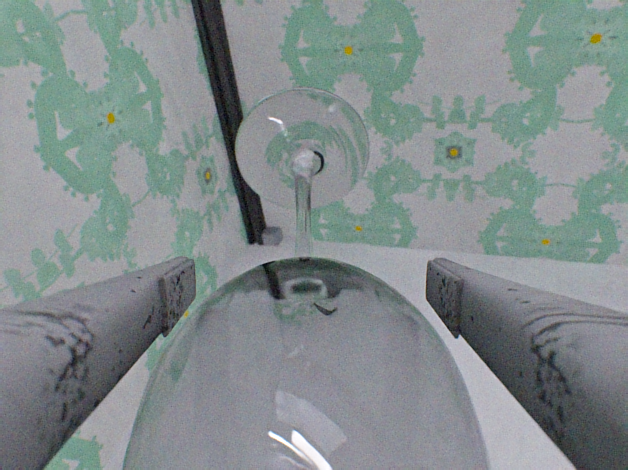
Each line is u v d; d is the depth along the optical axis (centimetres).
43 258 26.7
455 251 49.1
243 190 50.5
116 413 34.0
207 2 38.8
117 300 6.7
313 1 38.2
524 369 5.8
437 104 40.3
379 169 45.8
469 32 36.2
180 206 40.1
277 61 42.2
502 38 35.8
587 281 43.3
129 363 6.9
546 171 41.1
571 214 42.9
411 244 50.2
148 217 35.9
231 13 40.7
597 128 37.8
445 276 8.9
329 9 38.2
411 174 45.1
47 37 25.9
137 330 7.1
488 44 36.4
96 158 30.1
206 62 42.1
